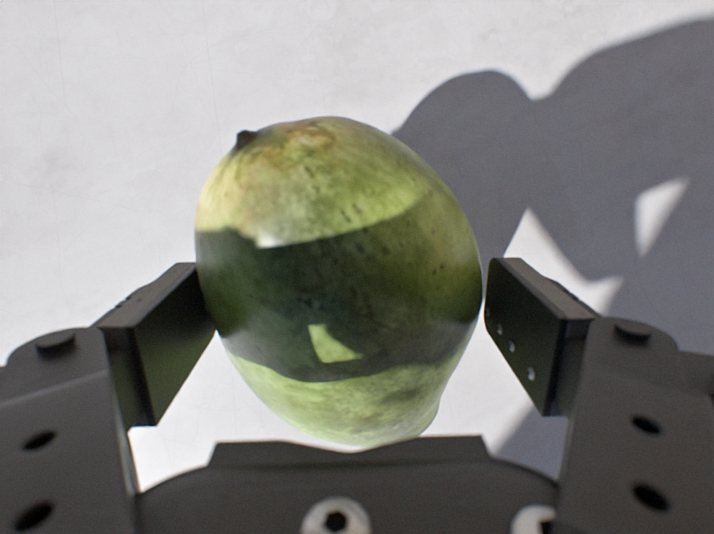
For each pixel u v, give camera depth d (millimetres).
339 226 70
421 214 78
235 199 71
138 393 72
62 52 184
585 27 200
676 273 201
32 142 182
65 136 183
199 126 187
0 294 180
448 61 195
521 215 196
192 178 186
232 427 185
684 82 203
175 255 185
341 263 71
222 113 188
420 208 78
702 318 201
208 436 185
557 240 197
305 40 191
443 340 93
